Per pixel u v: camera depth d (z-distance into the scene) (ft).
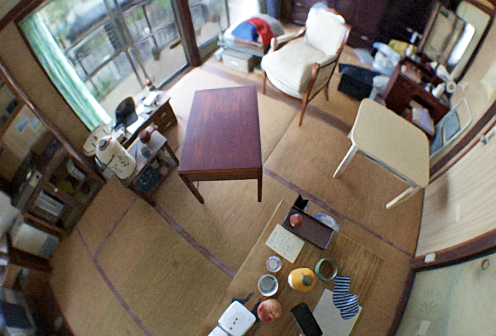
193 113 4.481
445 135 4.302
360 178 5.422
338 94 7.398
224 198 5.322
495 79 1.948
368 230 4.586
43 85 3.103
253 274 2.326
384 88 7.284
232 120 4.296
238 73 8.273
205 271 4.319
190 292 4.034
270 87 7.657
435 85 4.981
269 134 6.399
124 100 5.762
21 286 2.387
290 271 2.320
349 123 6.562
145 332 3.367
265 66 5.866
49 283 3.530
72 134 4.673
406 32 6.756
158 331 3.430
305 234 2.556
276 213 2.752
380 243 4.355
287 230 2.603
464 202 2.731
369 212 4.852
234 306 1.769
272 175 5.622
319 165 5.727
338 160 5.788
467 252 1.999
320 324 1.905
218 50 9.553
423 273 3.303
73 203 4.453
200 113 4.466
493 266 1.178
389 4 6.353
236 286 2.248
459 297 1.694
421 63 5.003
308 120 6.672
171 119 6.560
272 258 2.372
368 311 3.471
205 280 4.201
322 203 5.104
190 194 5.409
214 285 4.139
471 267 1.772
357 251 2.367
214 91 4.863
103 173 5.369
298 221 2.536
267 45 7.168
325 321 1.919
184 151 3.920
